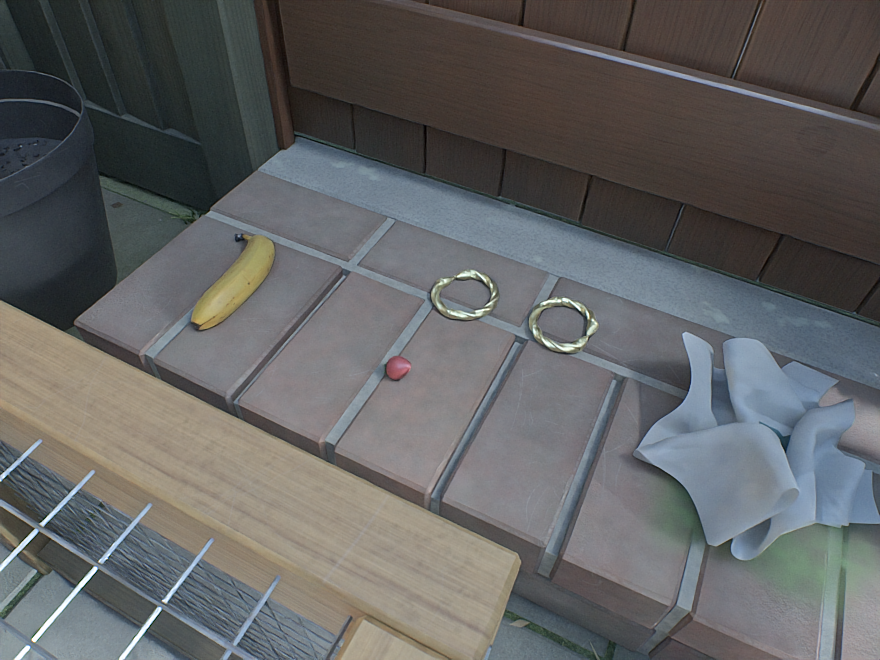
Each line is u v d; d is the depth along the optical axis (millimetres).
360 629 163
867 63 541
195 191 1015
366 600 168
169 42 822
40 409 204
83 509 450
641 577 512
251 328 677
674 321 710
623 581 511
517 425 608
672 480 574
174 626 578
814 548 534
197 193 1016
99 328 667
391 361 626
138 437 198
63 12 881
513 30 649
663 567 519
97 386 211
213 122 855
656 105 630
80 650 598
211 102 831
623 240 814
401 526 183
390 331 684
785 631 488
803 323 719
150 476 189
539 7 638
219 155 897
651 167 678
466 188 869
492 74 688
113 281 921
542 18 645
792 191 625
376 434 594
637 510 553
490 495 557
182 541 225
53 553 618
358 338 675
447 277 729
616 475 576
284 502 186
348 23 726
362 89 780
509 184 805
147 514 222
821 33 542
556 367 659
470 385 639
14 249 724
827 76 562
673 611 511
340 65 771
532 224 819
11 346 221
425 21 681
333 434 596
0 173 822
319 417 605
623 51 632
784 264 706
